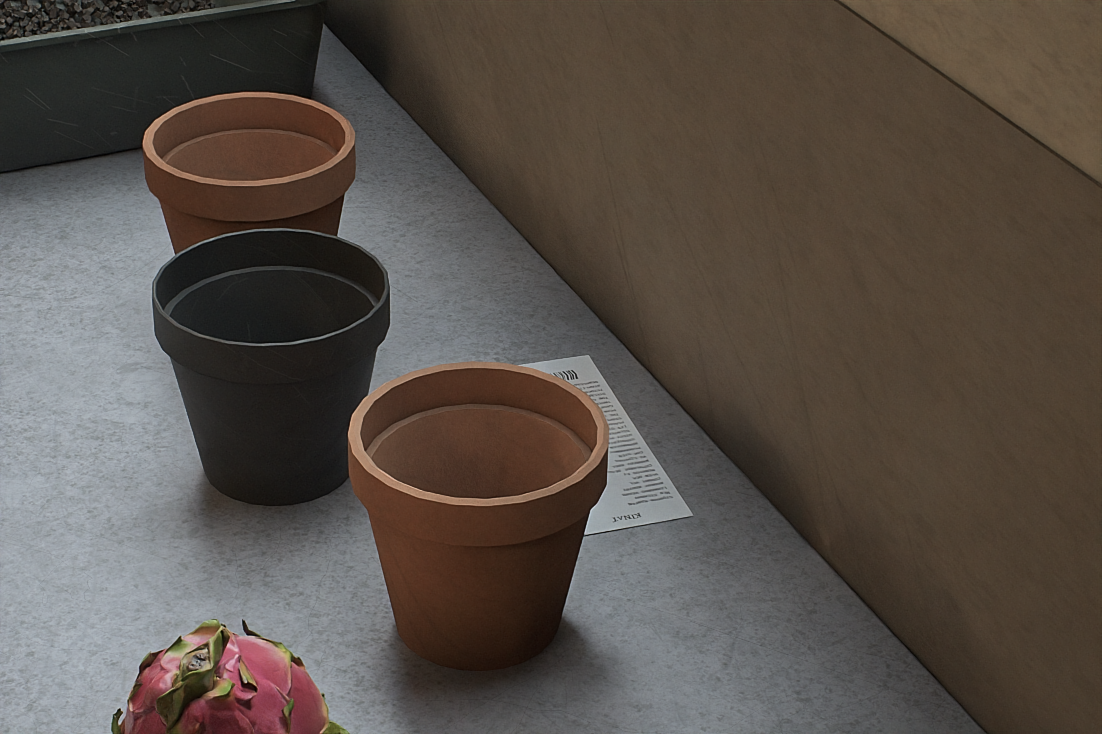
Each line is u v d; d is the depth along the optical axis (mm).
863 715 961
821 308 1014
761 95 1024
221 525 1064
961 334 913
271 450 1054
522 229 1318
